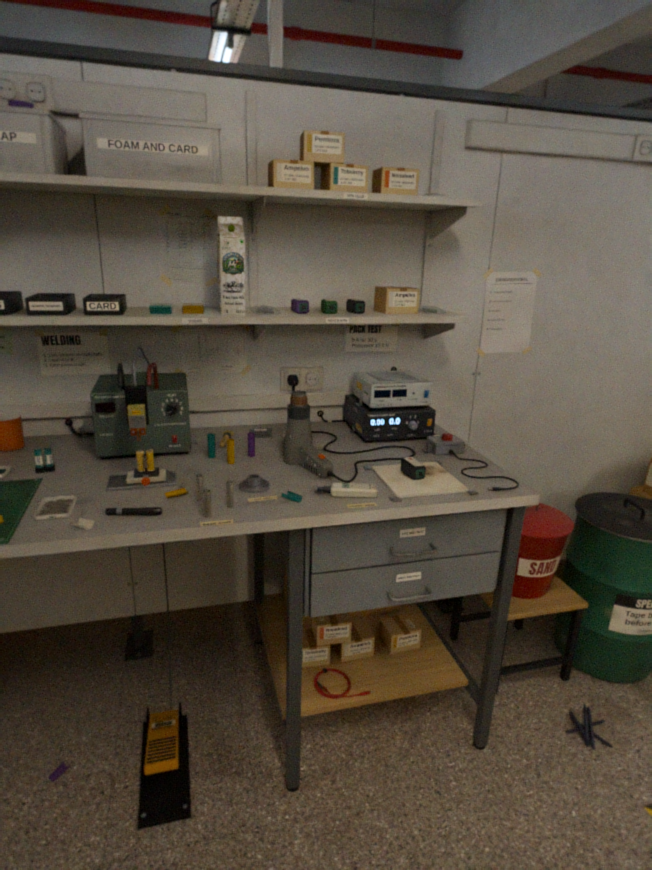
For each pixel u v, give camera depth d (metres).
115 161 1.377
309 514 1.300
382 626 1.928
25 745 1.729
